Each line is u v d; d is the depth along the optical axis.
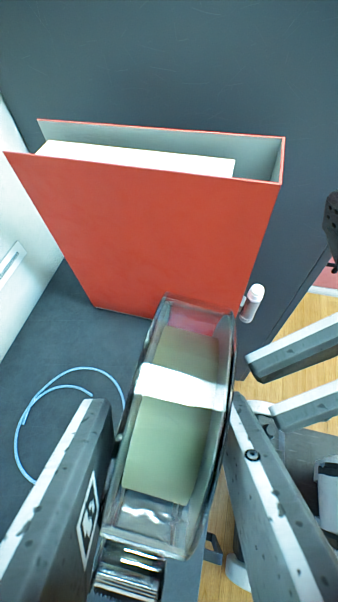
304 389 1.291
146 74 0.323
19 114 0.407
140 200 0.273
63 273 0.588
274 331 0.783
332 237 0.123
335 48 0.266
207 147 0.284
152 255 0.345
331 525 0.543
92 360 0.475
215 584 0.943
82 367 0.465
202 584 0.944
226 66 0.299
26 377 0.463
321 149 0.346
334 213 0.114
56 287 0.568
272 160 0.279
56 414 0.428
